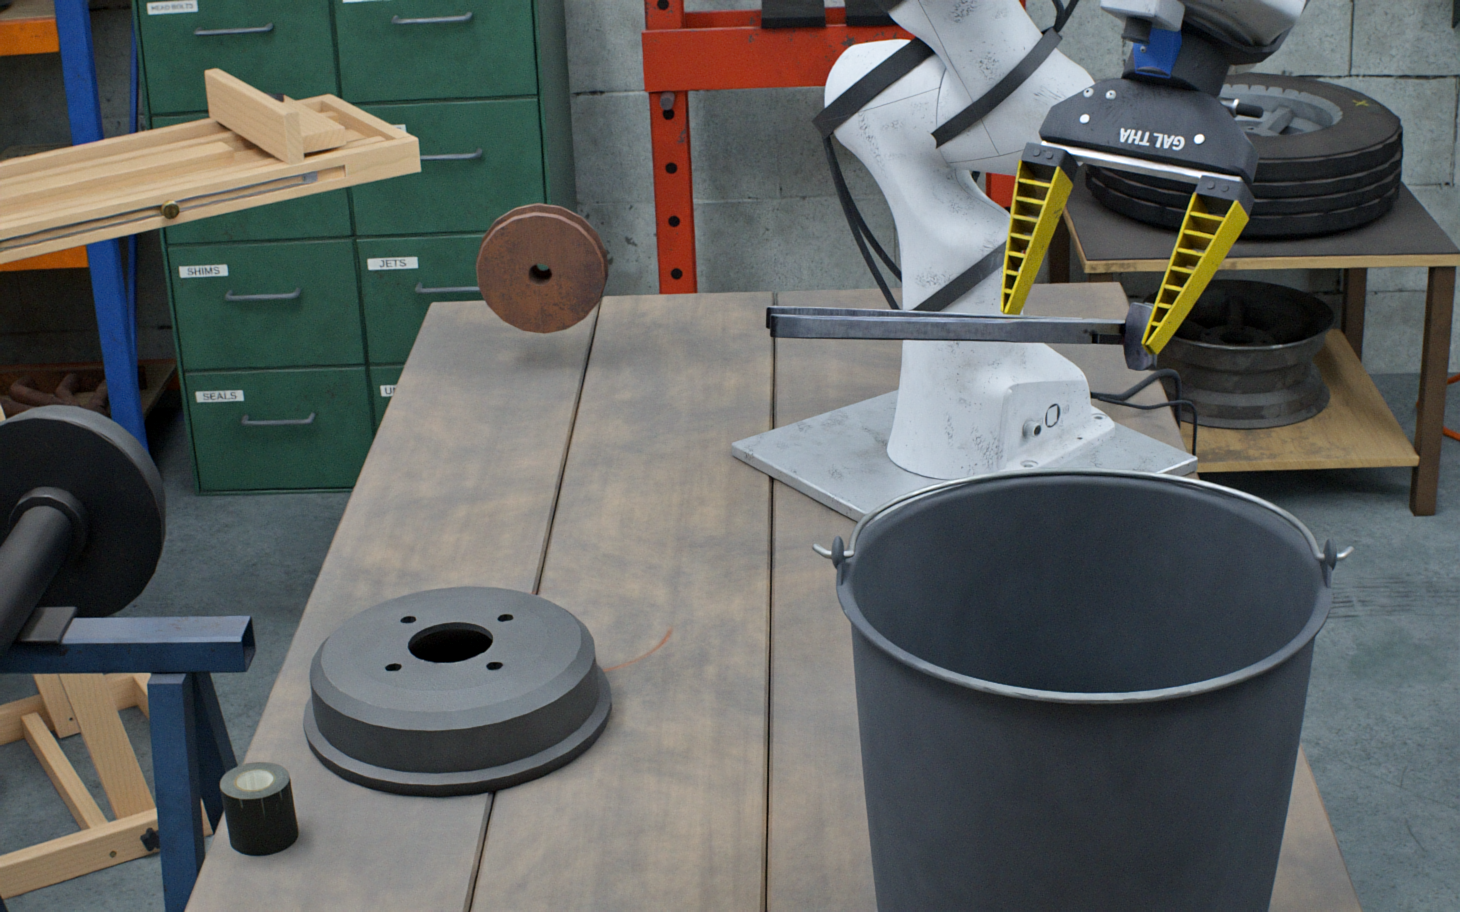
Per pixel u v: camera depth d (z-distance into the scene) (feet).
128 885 9.996
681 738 5.592
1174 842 4.140
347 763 5.445
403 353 13.494
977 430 6.752
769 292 8.544
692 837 5.182
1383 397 14.594
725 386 7.699
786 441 7.123
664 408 7.543
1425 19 13.982
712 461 7.130
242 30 12.594
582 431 7.393
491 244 7.712
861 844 5.126
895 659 4.183
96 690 9.943
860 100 6.521
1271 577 4.581
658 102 13.094
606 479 7.037
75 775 10.635
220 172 9.798
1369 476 13.479
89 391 14.540
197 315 13.426
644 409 7.542
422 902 4.973
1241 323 13.886
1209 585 4.750
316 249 13.242
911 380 6.820
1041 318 4.199
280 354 13.515
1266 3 4.016
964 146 6.427
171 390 15.238
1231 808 4.169
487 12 12.648
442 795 5.371
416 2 12.632
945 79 6.410
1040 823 4.121
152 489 7.688
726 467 7.083
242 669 7.183
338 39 12.727
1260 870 4.346
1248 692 4.060
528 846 5.171
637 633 6.105
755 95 14.326
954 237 6.562
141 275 14.904
